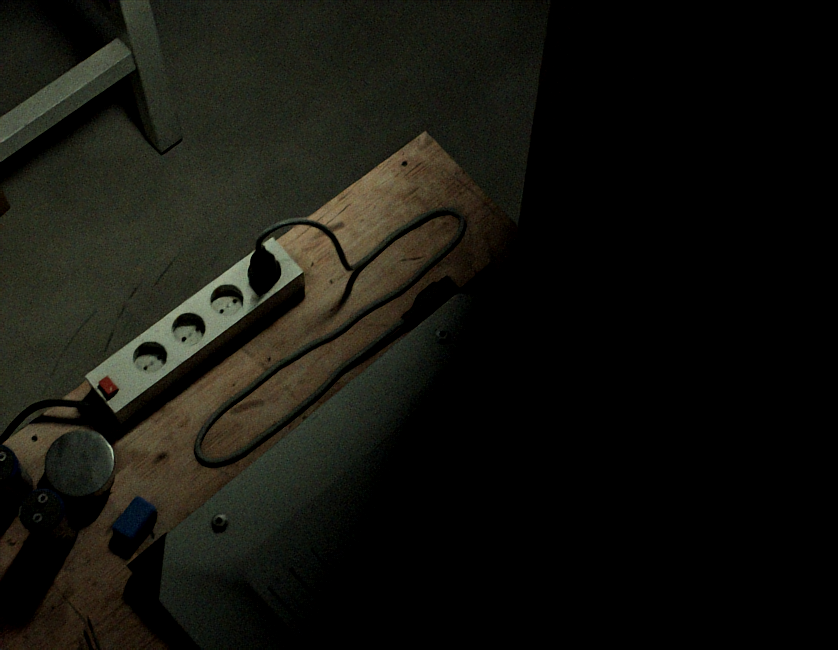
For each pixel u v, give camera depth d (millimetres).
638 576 1738
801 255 1900
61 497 1816
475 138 2917
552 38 1758
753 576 1763
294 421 1855
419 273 1923
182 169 2885
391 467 1783
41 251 2819
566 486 1777
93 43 2987
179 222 2844
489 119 2933
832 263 1882
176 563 1760
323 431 1822
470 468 1783
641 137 1845
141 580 1751
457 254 1940
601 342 1898
